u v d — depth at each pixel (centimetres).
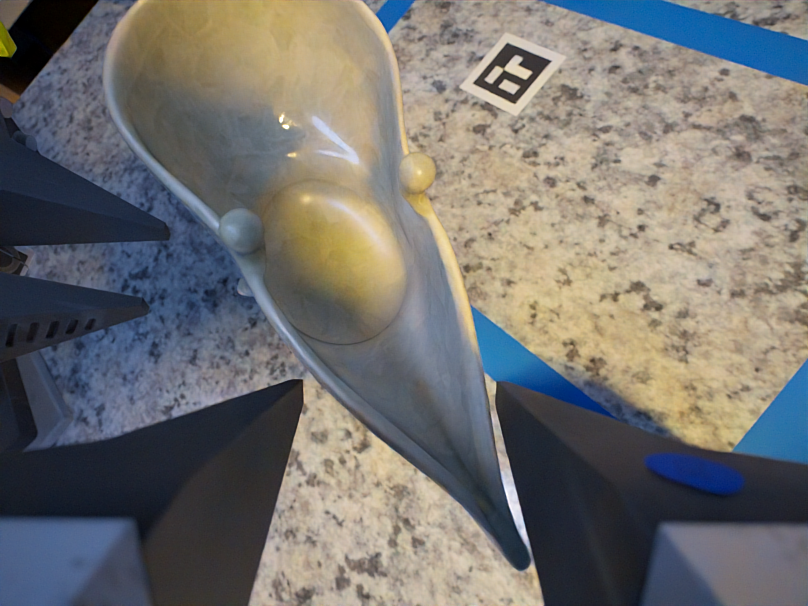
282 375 33.1
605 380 25.4
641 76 29.9
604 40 31.6
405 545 26.7
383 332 12.4
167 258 41.0
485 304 29.2
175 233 41.6
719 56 28.4
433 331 11.2
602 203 28.4
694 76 28.6
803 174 24.9
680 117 28.2
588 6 32.9
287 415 8.5
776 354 23.0
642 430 6.4
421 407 10.8
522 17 34.7
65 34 114.7
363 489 28.5
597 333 26.3
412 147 34.8
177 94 10.7
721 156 26.7
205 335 36.8
